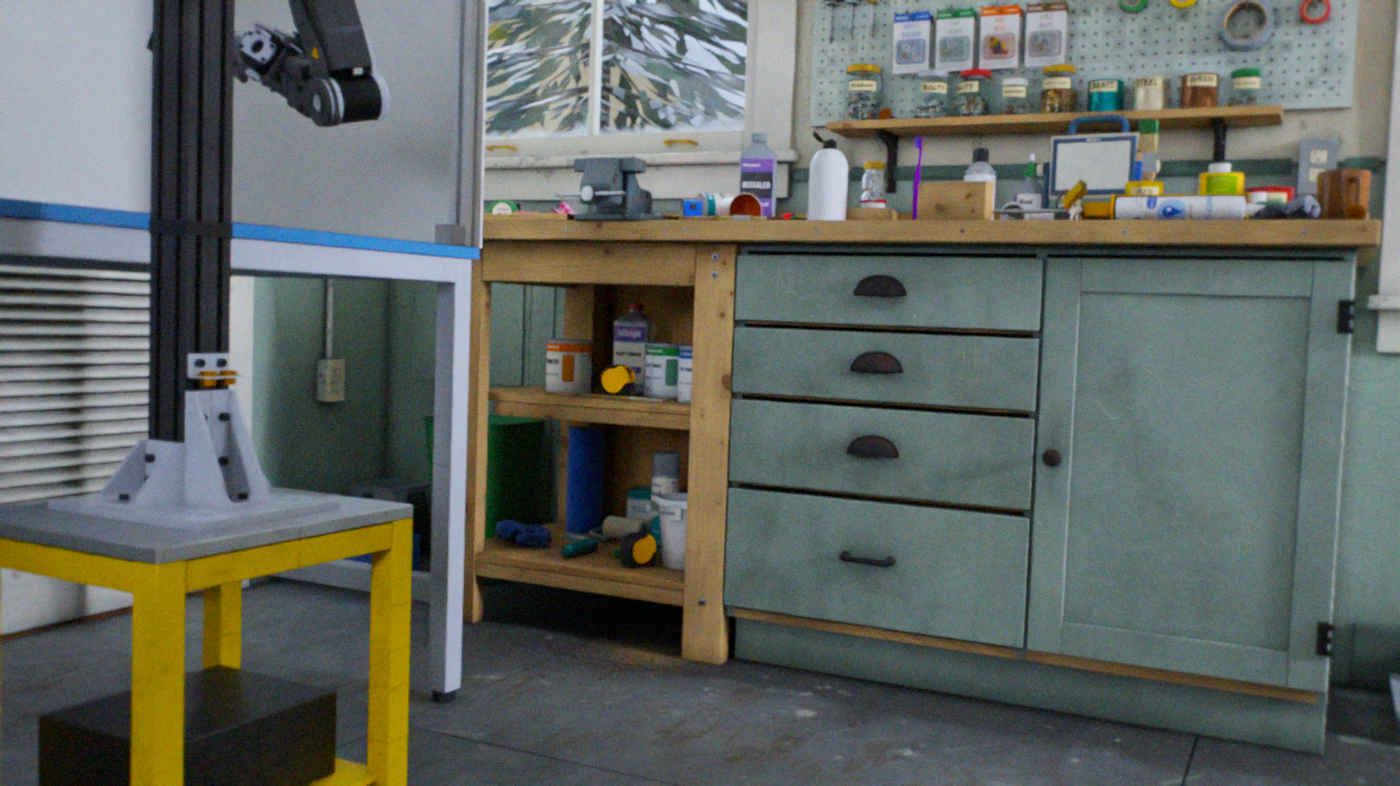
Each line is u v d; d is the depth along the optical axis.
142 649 1.209
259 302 3.139
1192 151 2.711
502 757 2.009
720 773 1.974
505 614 2.953
